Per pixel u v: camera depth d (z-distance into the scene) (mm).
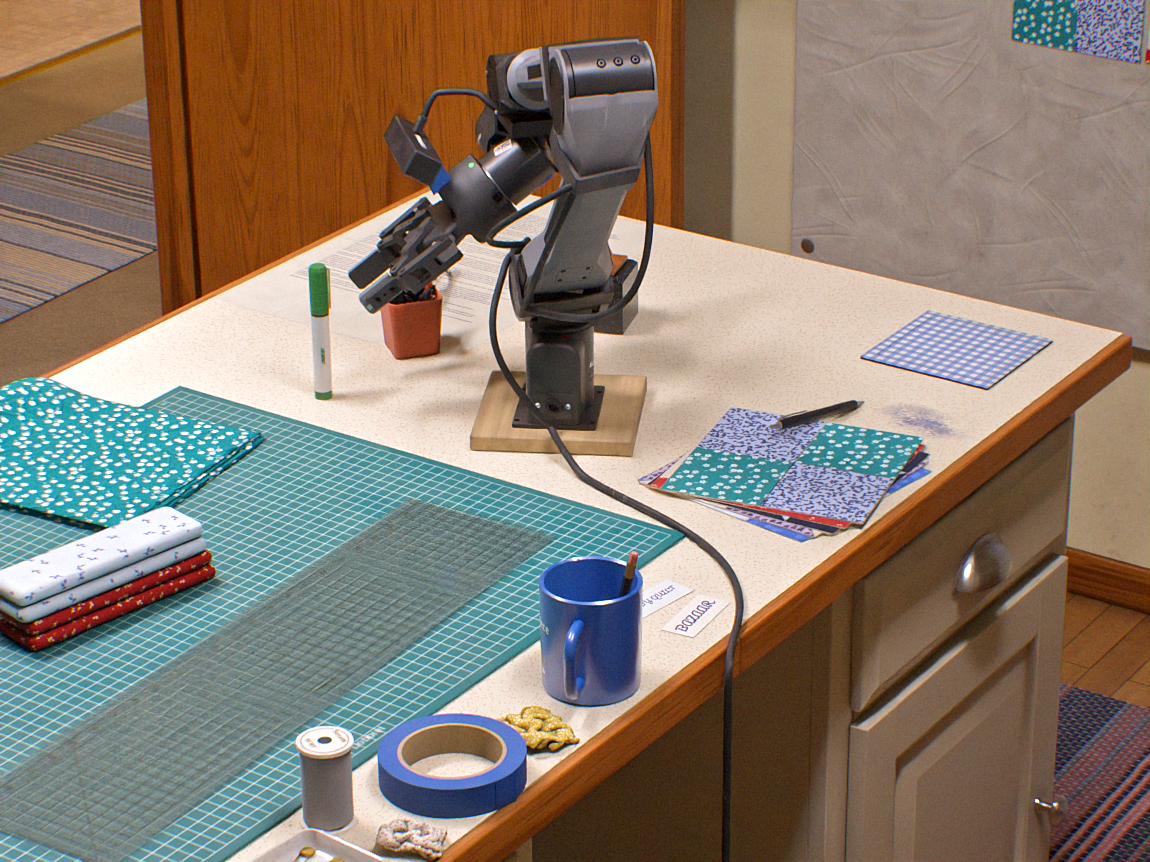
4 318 5481
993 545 2967
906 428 2905
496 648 2520
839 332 3113
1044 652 3172
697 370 3030
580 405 2863
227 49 4894
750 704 2874
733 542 2695
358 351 3079
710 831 2961
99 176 6126
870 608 2810
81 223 5895
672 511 2751
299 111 4848
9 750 2380
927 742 2994
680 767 2953
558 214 2736
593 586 2478
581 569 2471
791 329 3121
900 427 2907
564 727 2398
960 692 3016
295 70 4822
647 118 2628
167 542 2589
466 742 2372
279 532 2713
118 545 2573
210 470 2813
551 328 2859
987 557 2952
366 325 3138
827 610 2782
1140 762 4081
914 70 4316
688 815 2970
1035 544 3084
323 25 4753
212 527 2723
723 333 3113
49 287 5608
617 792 3012
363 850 2221
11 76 6708
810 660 2814
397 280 2894
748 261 3288
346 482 2803
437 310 3046
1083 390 3024
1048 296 4326
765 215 4602
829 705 2822
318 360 2956
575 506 2755
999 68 4238
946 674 2977
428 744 2368
